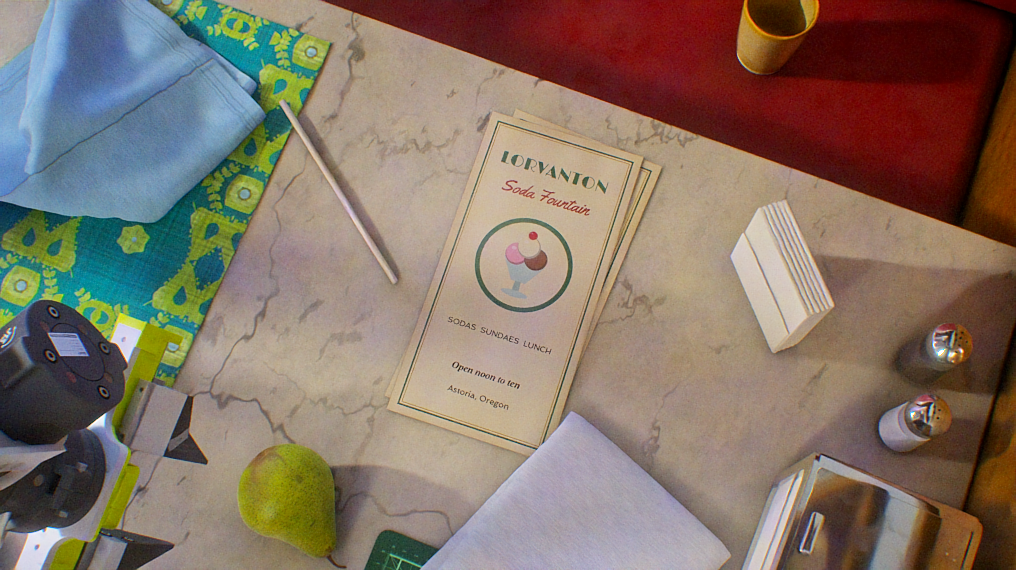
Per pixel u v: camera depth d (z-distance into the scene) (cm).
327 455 100.7
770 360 102.5
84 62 105.5
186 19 111.3
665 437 100.8
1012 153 125.7
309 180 107.1
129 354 67.3
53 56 103.9
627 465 98.4
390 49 110.5
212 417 101.6
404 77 109.7
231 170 107.3
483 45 141.8
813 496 85.0
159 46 108.7
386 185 107.0
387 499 99.6
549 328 103.0
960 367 102.2
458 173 107.2
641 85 140.3
